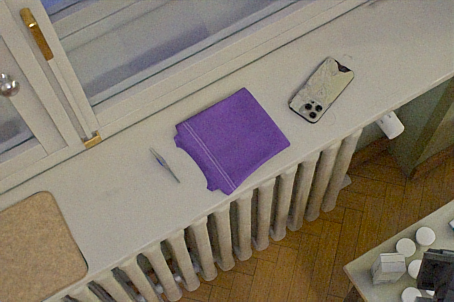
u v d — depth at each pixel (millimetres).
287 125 1416
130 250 1322
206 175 1372
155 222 1342
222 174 1368
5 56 1029
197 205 1354
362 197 2323
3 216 1348
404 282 1490
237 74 1463
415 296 1464
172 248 1622
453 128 2098
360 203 2315
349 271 1501
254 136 1397
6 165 1291
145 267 2098
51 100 1174
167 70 1346
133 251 1322
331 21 1509
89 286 1637
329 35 1495
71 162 1393
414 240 1525
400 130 1629
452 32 1493
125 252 1321
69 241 1326
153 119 1426
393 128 1622
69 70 1146
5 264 1311
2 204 1362
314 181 1916
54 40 1059
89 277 1306
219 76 1450
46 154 1336
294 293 2204
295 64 1470
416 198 2318
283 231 2043
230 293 2208
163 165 1374
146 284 1729
